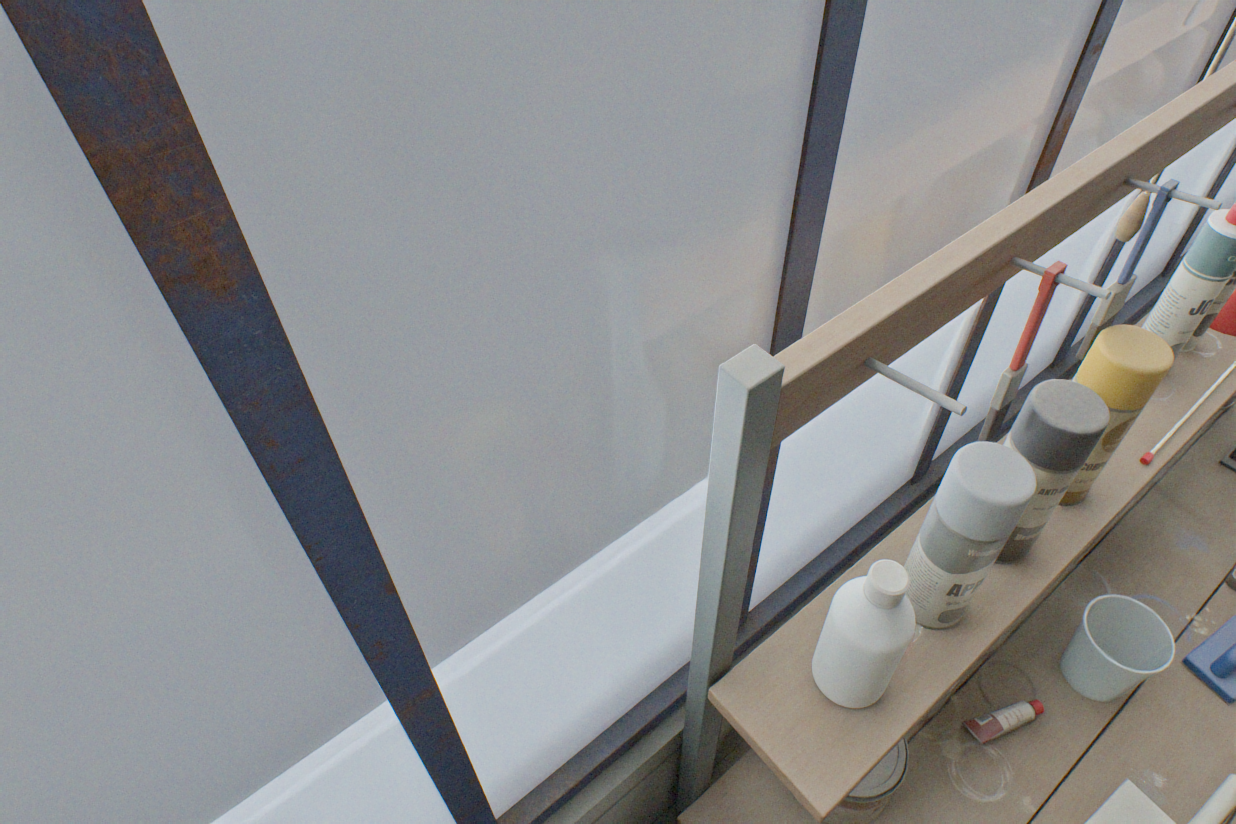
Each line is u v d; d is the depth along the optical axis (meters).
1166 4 0.725
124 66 0.232
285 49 0.265
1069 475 0.705
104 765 0.399
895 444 0.948
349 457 0.388
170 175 0.256
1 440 0.277
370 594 0.446
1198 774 0.991
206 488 0.344
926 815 0.961
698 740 0.833
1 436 0.276
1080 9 0.620
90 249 0.261
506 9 0.308
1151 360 0.719
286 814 0.536
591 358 0.469
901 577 0.603
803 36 0.429
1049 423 0.672
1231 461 1.313
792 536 0.894
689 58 0.384
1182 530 1.233
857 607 0.624
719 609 0.632
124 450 0.309
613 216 0.413
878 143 0.540
